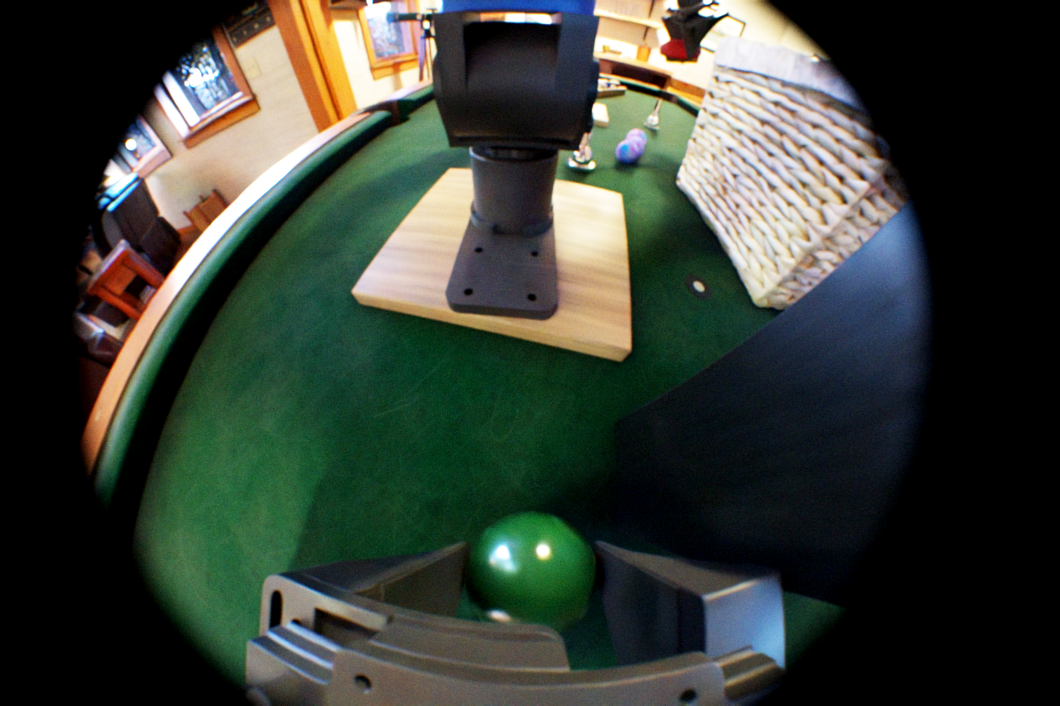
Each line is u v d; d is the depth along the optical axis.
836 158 0.078
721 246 0.234
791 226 0.132
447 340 0.172
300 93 0.889
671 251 0.222
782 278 0.154
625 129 0.429
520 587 0.065
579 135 0.117
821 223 0.107
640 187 0.284
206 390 0.148
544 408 0.151
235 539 0.099
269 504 0.115
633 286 0.197
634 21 1.304
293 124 1.057
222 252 0.176
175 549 0.084
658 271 0.207
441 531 0.118
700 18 0.192
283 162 0.273
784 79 0.085
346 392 0.154
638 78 1.912
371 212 0.250
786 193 0.128
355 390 0.154
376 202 0.260
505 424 0.146
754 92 0.120
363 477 0.129
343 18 0.766
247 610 0.078
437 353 0.167
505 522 0.092
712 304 0.191
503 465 0.136
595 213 0.218
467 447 0.140
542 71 0.074
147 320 0.131
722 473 0.057
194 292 0.151
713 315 0.186
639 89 0.827
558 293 0.170
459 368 0.163
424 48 1.280
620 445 0.133
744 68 0.114
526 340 0.172
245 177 1.344
